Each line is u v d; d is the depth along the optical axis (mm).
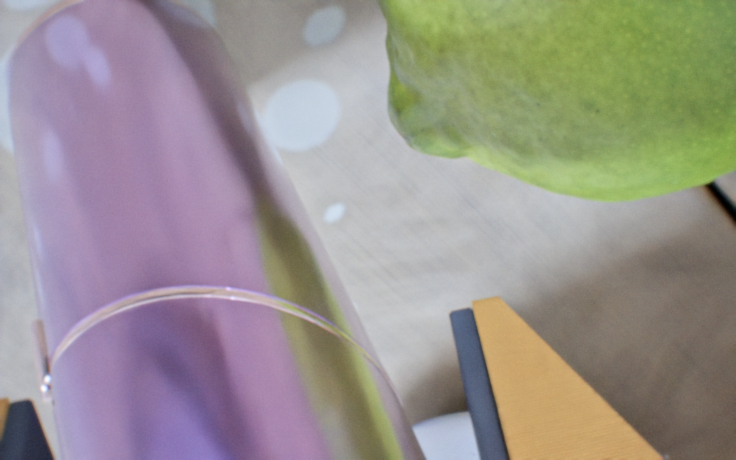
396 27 168
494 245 229
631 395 253
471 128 170
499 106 161
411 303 230
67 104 167
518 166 169
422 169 218
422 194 220
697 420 261
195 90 167
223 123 162
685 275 243
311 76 205
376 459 117
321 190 215
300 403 120
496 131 165
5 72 189
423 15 162
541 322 239
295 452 115
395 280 227
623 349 247
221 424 117
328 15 199
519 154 166
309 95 206
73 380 132
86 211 148
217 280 134
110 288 136
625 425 99
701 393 258
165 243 139
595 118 157
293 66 203
